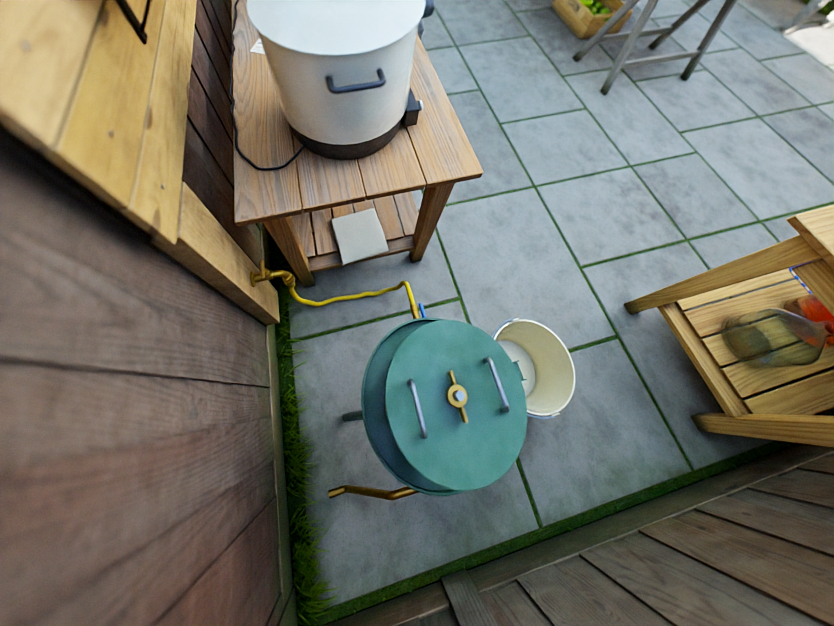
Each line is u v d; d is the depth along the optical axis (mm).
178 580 543
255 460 960
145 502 492
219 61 1382
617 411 1357
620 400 1377
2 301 342
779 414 1185
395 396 733
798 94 2383
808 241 881
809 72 2516
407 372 757
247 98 1073
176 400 631
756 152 2092
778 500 1024
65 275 425
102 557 403
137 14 629
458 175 936
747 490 1120
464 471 669
